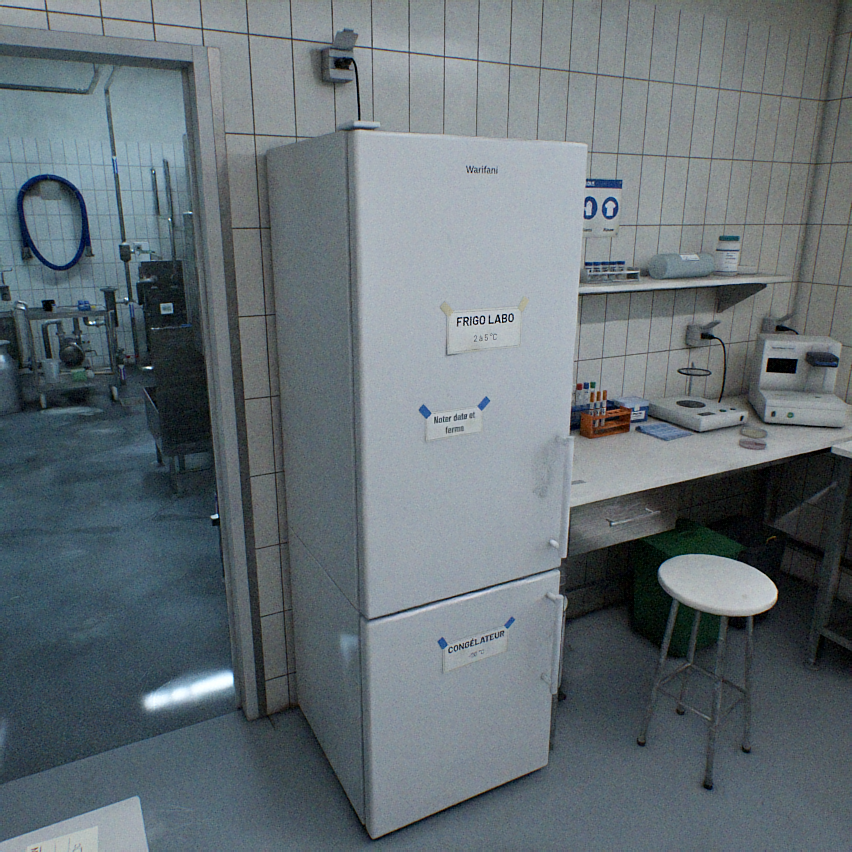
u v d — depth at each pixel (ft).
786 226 10.059
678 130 8.704
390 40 6.786
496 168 5.171
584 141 8.107
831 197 9.874
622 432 8.652
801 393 9.221
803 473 10.813
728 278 8.733
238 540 7.385
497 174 5.189
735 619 9.787
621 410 8.716
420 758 6.342
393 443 5.367
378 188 4.795
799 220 10.155
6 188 23.171
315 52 6.496
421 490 5.598
